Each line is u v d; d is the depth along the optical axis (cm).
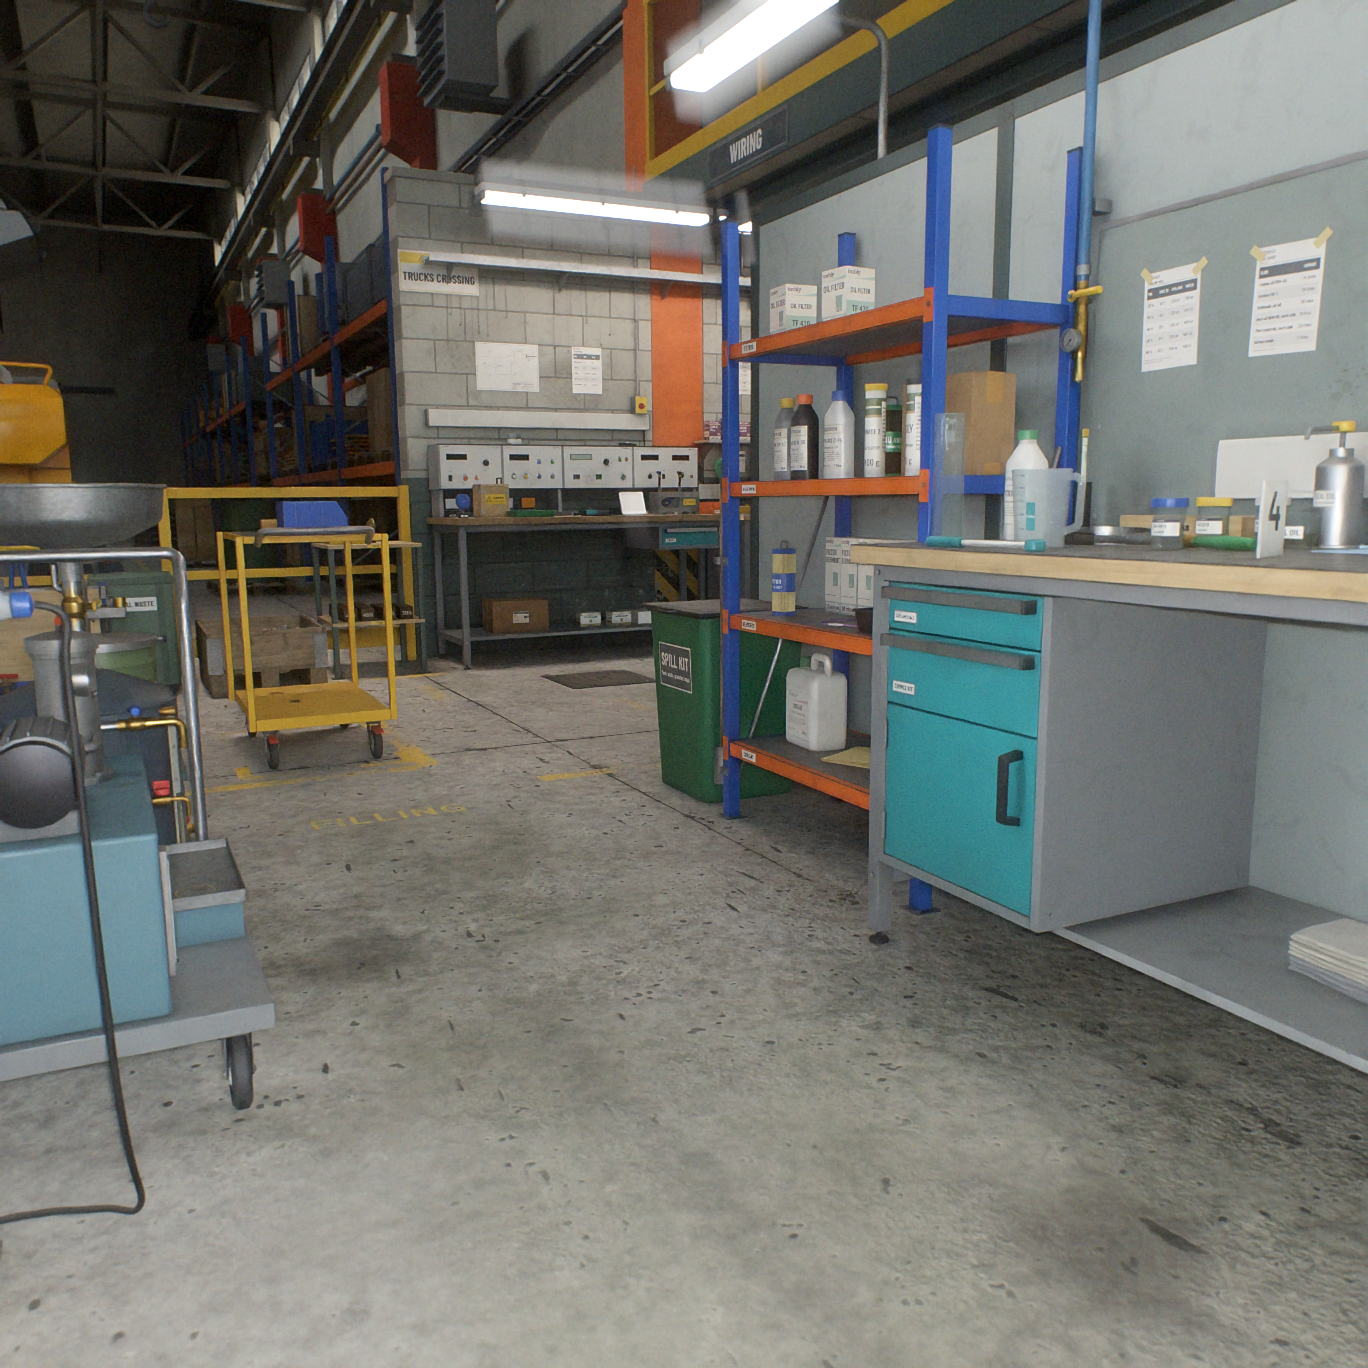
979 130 308.2
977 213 311.9
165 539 667.2
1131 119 264.4
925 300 261.2
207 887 222.0
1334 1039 176.3
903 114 555.8
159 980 181.9
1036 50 477.5
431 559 744.7
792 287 330.3
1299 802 240.4
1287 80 230.0
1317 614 160.3
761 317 415.5
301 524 439.3
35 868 171.9
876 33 343.1
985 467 285.7
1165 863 227.2
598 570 796.5
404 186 704.8
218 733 511.3
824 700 344.1
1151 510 263.3
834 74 569.2
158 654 620.1
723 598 358.8
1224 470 241.4
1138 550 210.5
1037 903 214.0
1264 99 234.7
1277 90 232.0
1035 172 291.9
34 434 888.5
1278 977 199.1
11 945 172.0
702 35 328.1
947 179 255.7
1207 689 225.3
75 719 146.8
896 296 345.7
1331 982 195.0
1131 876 223.4
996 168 303.6
